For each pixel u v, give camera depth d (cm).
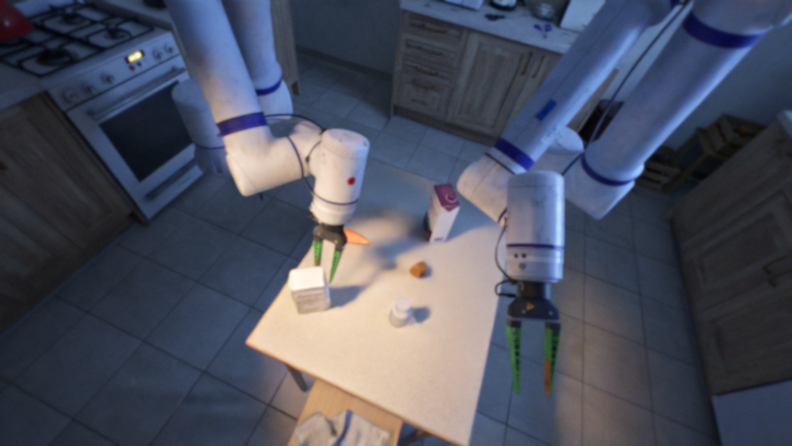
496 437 141.3
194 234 186.6
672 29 212.3
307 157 71.5
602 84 199.5
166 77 156.3
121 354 144.7
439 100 248.3
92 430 127.5
